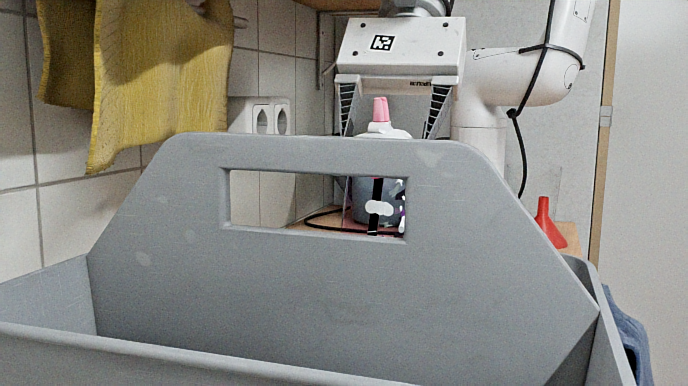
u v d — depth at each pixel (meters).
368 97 1.264
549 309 0.348
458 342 0.367
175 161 0.405
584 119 1.141
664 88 1.946
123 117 0.561
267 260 0.396
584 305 0.342
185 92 0.624
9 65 0.512
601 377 0.302
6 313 0.374
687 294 2.019
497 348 0.361
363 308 0.382
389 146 0.361
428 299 0.368
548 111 1.159
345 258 0.380
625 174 2.021
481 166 0.347
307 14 1.126
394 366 0.382
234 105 0.847
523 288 0.351
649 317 2.067
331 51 1.262
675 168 1.972
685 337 2.041
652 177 1.997
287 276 0.394
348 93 0.648
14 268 0.530
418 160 0.357
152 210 0.416
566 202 1.174
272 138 0.382
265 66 0.973
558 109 1.153
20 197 0.531
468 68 0.839
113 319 0.441
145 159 0.695
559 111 1.153
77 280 0.432
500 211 0.348
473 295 0.360
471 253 0.356
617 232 2.057
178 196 0.409
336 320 0.389
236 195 0.908
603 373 0.299
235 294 0.408
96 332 0.448
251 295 0.404
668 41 1.922
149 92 0.575
